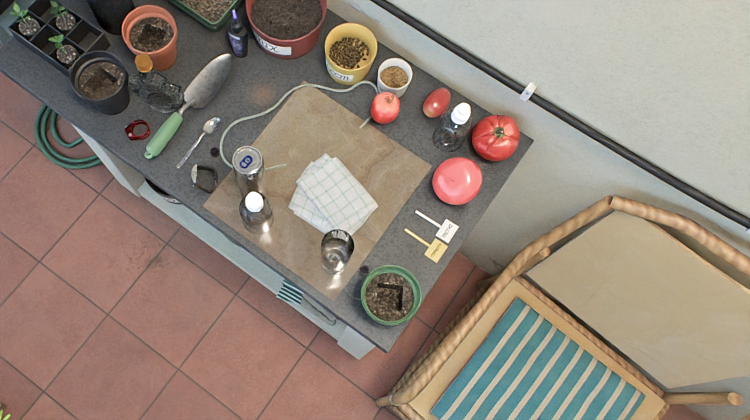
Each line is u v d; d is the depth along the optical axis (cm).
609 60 97.3
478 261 197.4
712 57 86.8
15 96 216.6
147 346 193.6
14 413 188.3
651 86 96.5
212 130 125.7
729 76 87.8
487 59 114.7
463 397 147.1
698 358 134.4
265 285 195.3
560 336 151.4
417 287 108.4
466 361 153.1
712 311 121.8
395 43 128.8
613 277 134.4
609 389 147.7
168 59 125.7
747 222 106.6
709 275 115.8
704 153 101.4
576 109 110.9
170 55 125.0
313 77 129.4
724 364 130.4
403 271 109.4
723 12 81.2
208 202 121.6
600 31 93.9
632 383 151.9
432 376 131.3
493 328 153.2
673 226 113.2
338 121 126.4
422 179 123.1
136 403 189.0
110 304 197.1
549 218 147.7
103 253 201.6
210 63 129.2
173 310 196.6
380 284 111.6
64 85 128.6
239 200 121.7
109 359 192.5
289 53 127.2
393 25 124.3
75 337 194.3
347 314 115.9
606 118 108.1
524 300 157.3
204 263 200.8
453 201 117.2
